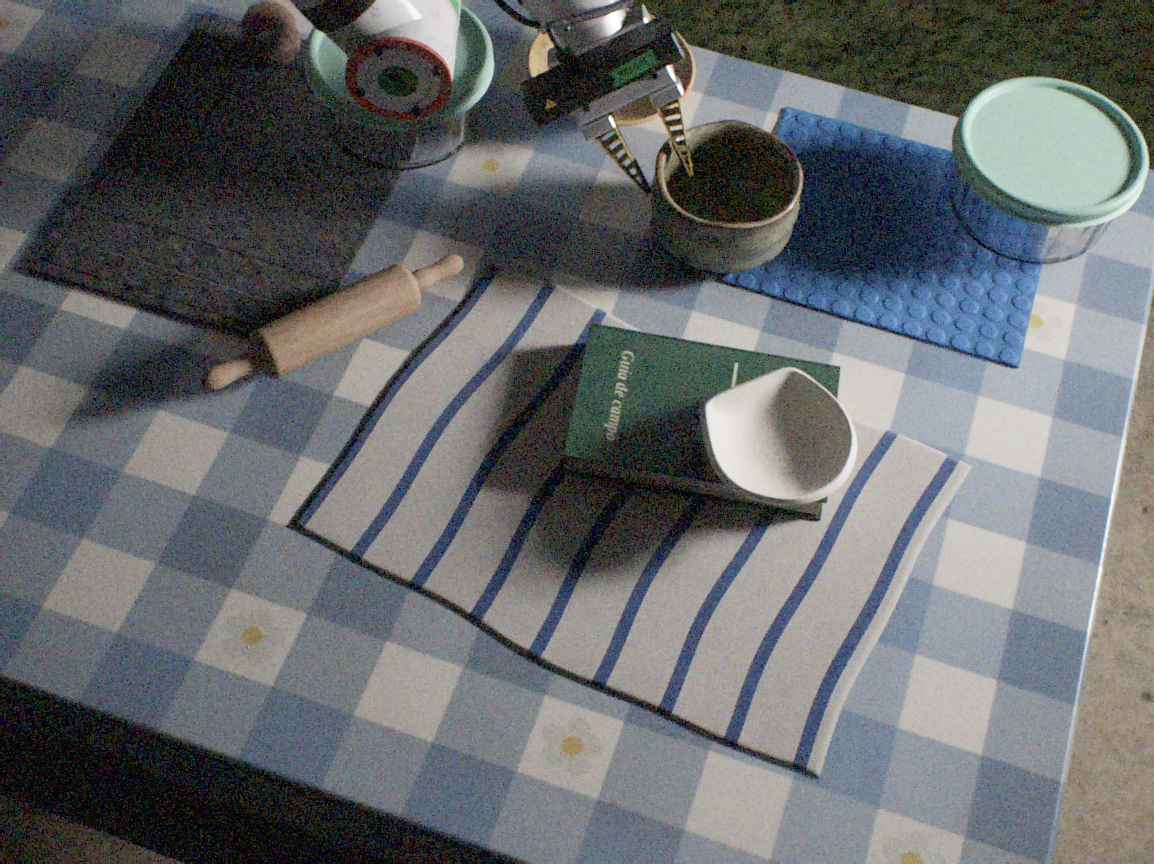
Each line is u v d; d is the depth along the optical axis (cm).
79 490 123.4
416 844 111.4
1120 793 193.4
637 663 117.0
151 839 140.6
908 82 264.0
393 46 118.4
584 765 112.6
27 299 133.4
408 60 119.5
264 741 112.7
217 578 119.7
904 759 113.8
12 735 145.2
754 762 113.3
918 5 274.4
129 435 126.4
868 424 129.6
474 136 145.7
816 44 268.1
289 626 117.7
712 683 116.4
